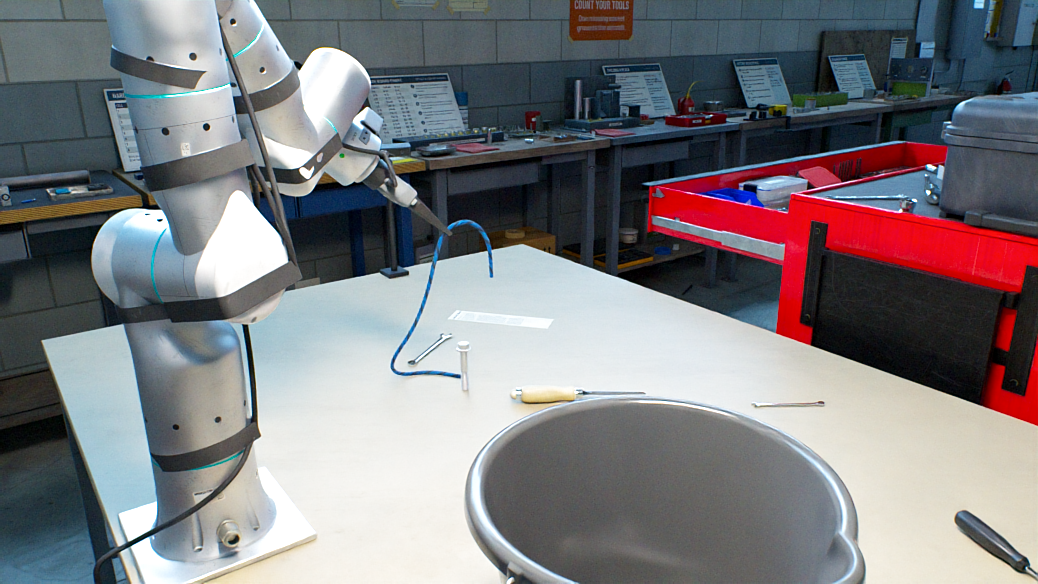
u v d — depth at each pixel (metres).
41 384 2.702
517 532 0.800
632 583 0.894
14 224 2.261
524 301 1.902
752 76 4.847
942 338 1.481
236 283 0.844
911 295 1.513
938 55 6.228
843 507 0.666
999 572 0.947
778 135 5.268
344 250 3.549
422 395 1.419
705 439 0.844
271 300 0.901
